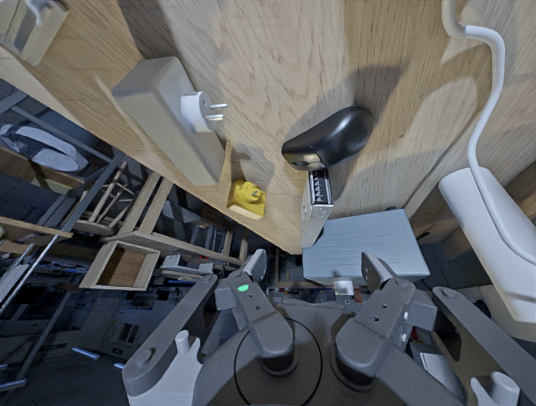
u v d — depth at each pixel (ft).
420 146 0.769
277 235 1.906
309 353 0.196
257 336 0.194
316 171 0.862
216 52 0.497
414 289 0.283
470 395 0.175
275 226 1.672
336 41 0.467
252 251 14.533
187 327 0.250
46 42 0.474
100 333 19.128
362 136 0.632
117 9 0.428
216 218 7.720
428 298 0.282
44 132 3.007
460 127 0.681
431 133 0.709
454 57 0.489
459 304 0.247
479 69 0.512
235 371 0.182
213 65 0.525
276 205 1.296
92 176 4.035
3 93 3.475
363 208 1.294
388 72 0.526
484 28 0.420
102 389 11.583
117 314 19.955
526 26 0.431
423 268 0.983
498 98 0.582
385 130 0.703
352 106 0.600
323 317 0.244
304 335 0.219
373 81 0.549
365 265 0.417
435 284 2.488
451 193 0.892
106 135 0.771
